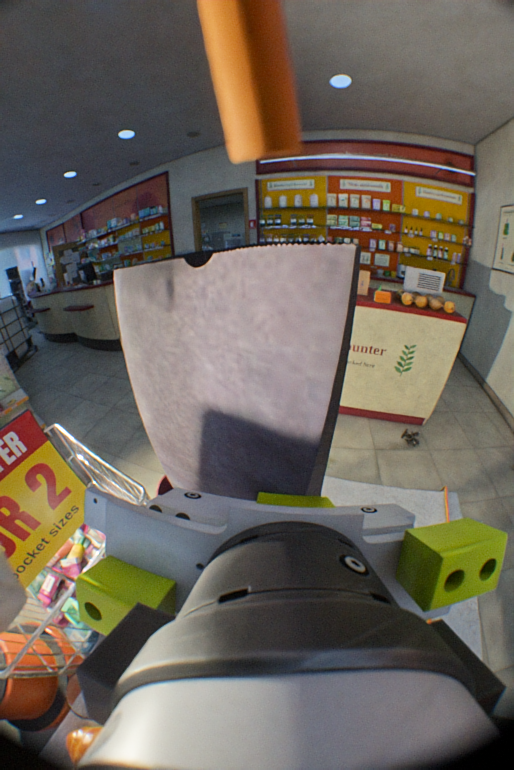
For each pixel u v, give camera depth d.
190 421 0.152
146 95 1.191
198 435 0.153
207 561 0.055
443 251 2.249
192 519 0.069
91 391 2.048
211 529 0.061
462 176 1.662
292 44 0.740
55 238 4.789
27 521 0.165
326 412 0.085
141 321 0.138
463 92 0.714
